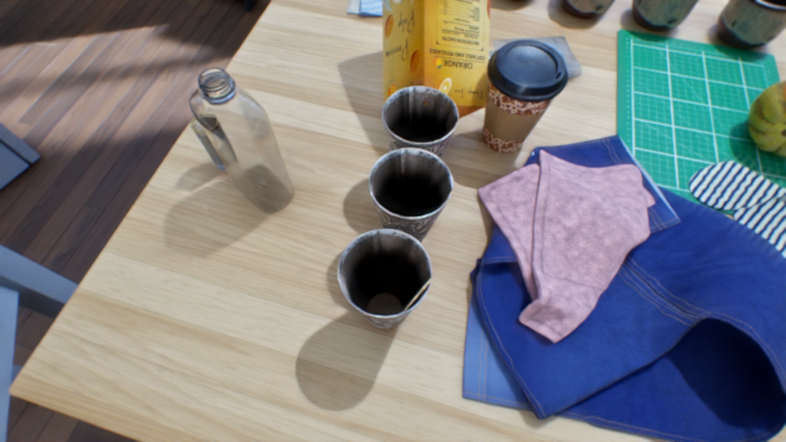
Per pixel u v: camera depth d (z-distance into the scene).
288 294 0.434
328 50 0.609
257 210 0.482
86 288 0.437
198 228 0.471
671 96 0.564
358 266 0.371
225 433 0.373
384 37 0.492
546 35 0.625
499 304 0.419
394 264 0.387
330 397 0.387
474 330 0.414
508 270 0.438
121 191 1.508
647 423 0.374
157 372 0.397
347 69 0.591
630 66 0.591
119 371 0.398
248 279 0.442
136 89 1.747
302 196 0.491
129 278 0.442
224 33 1.914
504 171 0.508
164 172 0.507
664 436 0.367
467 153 0.521
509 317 0.414
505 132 0.481
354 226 0.472
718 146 0.524
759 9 0.553
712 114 0.549
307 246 0.460
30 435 1.136
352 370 0.398
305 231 0.469
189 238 0.465
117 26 1.936
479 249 0.459
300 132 0.536
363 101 0.562
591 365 0.383
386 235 0.353
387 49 0.489
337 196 0.491
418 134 0.473
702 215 0.439
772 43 0.617
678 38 0.622
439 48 0.435
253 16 1.971
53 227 1.438
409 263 0.371
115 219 1.454
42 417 1.158
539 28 0.633
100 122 1.662
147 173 1.546
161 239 0.464
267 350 0.407
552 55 0.436
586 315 0.398
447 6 0.433
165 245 0.460
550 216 0.447
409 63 0.451
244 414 0.380
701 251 0.419
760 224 0.469
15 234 1.426
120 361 0.402
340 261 0.333
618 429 0.372
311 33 0.627
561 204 0.449
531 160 0.499
